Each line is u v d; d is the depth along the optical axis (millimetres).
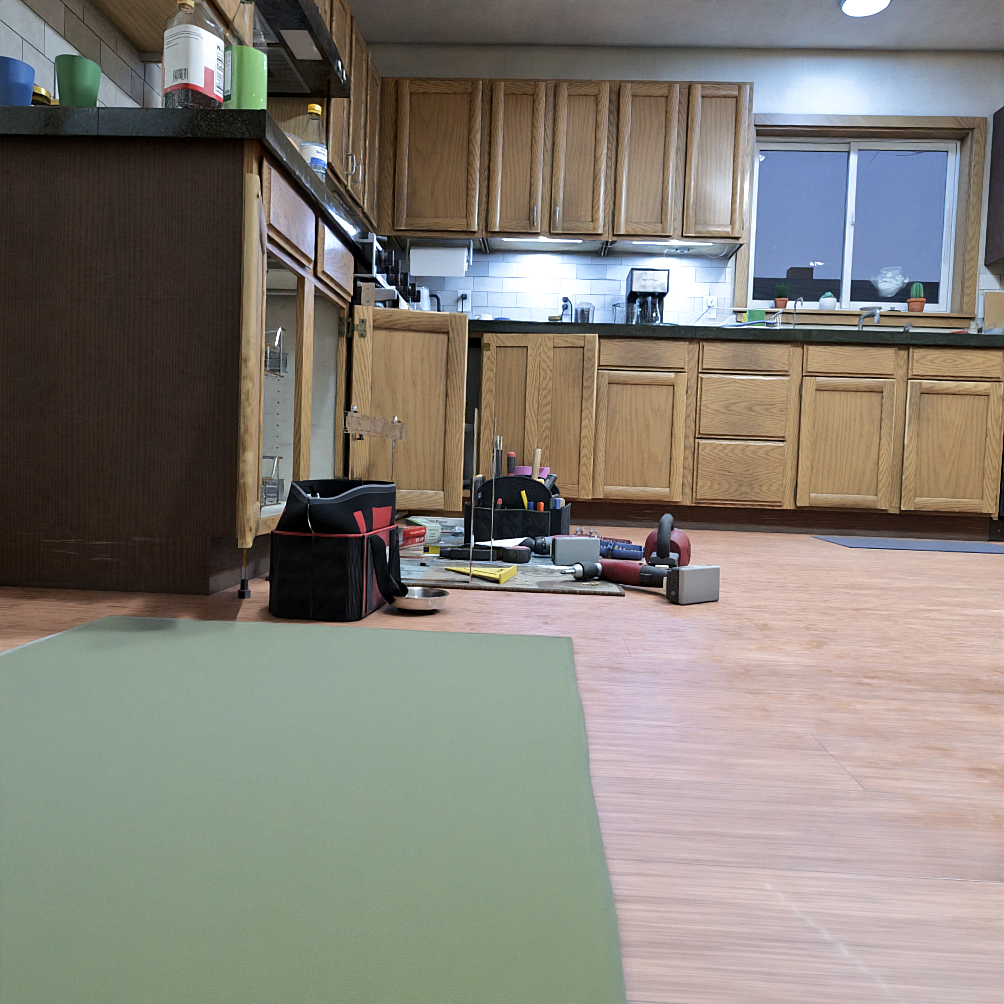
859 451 3569
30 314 1560
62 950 441
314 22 2546
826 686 1063
